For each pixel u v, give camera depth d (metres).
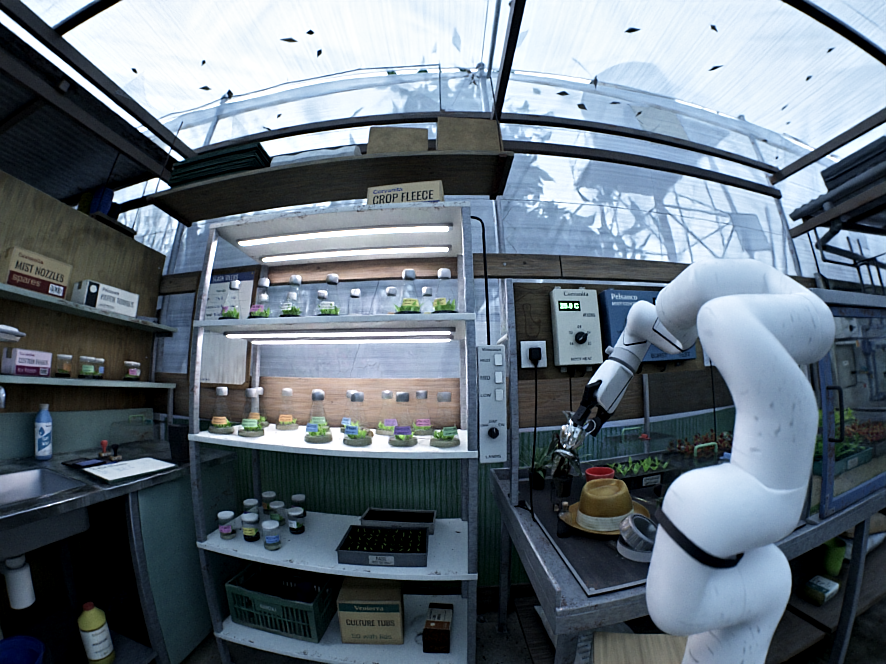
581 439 0.629
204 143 1.701
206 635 0.835
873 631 0.427
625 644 0.375
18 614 0.438
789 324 0.218
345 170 1.202
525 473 1.300
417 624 0.989
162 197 1.161
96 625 0.485
